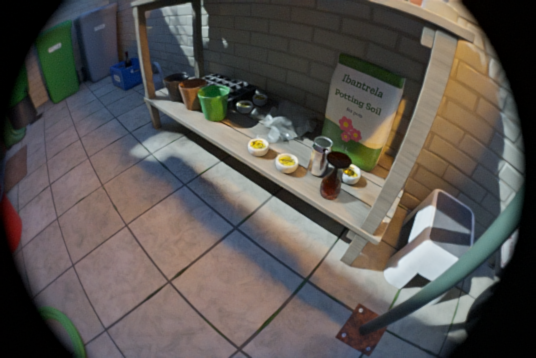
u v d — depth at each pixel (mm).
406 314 369
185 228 826
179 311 599
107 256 701
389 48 644
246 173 1047
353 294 654
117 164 1062
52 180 949
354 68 644
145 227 814
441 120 635
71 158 1090
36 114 1607
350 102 684
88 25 1530
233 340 548
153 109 1199
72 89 1814
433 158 724
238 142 870
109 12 1627
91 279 619
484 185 583
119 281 639
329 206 666
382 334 531
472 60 437
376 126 657
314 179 744
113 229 788
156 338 519
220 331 567
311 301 645
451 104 578
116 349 456
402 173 444
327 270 724
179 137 1233
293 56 933
